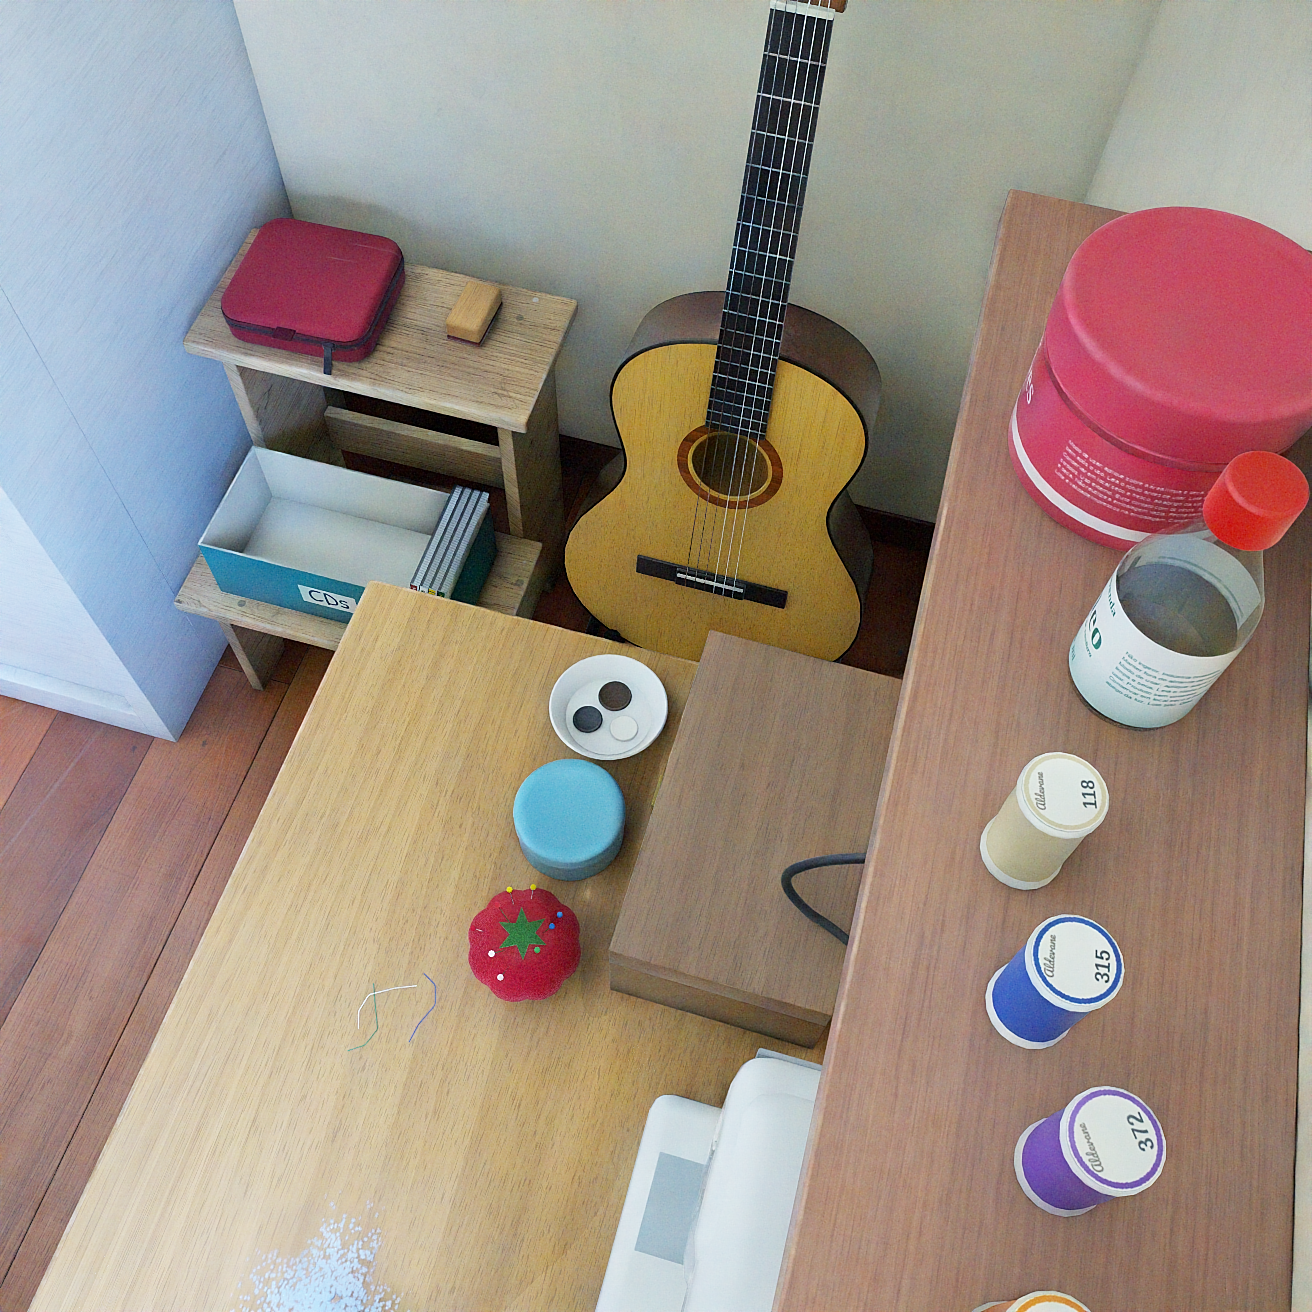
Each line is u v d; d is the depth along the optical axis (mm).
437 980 829
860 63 1280
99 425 1369
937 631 431
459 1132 783
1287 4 690
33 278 1207
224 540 1523
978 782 404
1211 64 854
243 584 1521
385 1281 742
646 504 1469
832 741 827
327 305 1384
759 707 838
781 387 1307
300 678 1781
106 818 1671
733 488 1541
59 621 1524
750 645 861
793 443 1353
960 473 464
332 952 835
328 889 856
